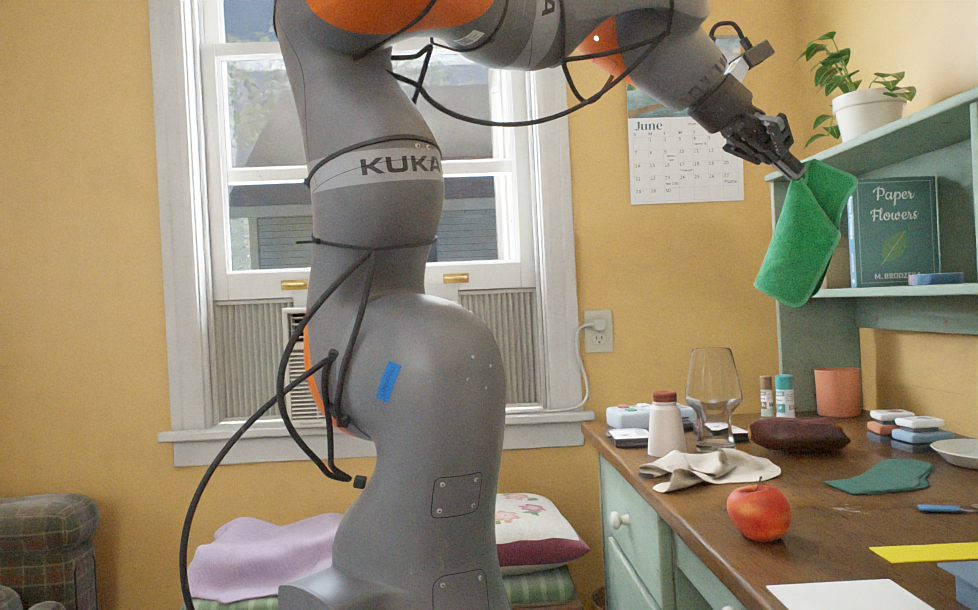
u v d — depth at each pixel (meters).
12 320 1.806
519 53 0.849
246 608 1.411
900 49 1.465
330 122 0.734
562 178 1.847
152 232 1.821
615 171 1.871
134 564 1.820
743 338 1.886
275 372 1.905
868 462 1.117
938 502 0.898
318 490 1.840
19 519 1.590
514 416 1.817
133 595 1.820
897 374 1.530
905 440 1.180
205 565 1.475
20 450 1.808
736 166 1.876
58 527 1.593
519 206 1.919
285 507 1.836
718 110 0.981
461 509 0.732
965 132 1.172
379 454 0.732
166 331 1.805
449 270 1.912
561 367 1.853
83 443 1.814
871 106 1.328
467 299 1.936
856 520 0.843
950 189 1.279
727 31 1.884
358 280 0.771
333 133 0.729
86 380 1.814
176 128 1.810
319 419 1.760
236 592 1.445
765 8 1.888
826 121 1.768
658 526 1.028
